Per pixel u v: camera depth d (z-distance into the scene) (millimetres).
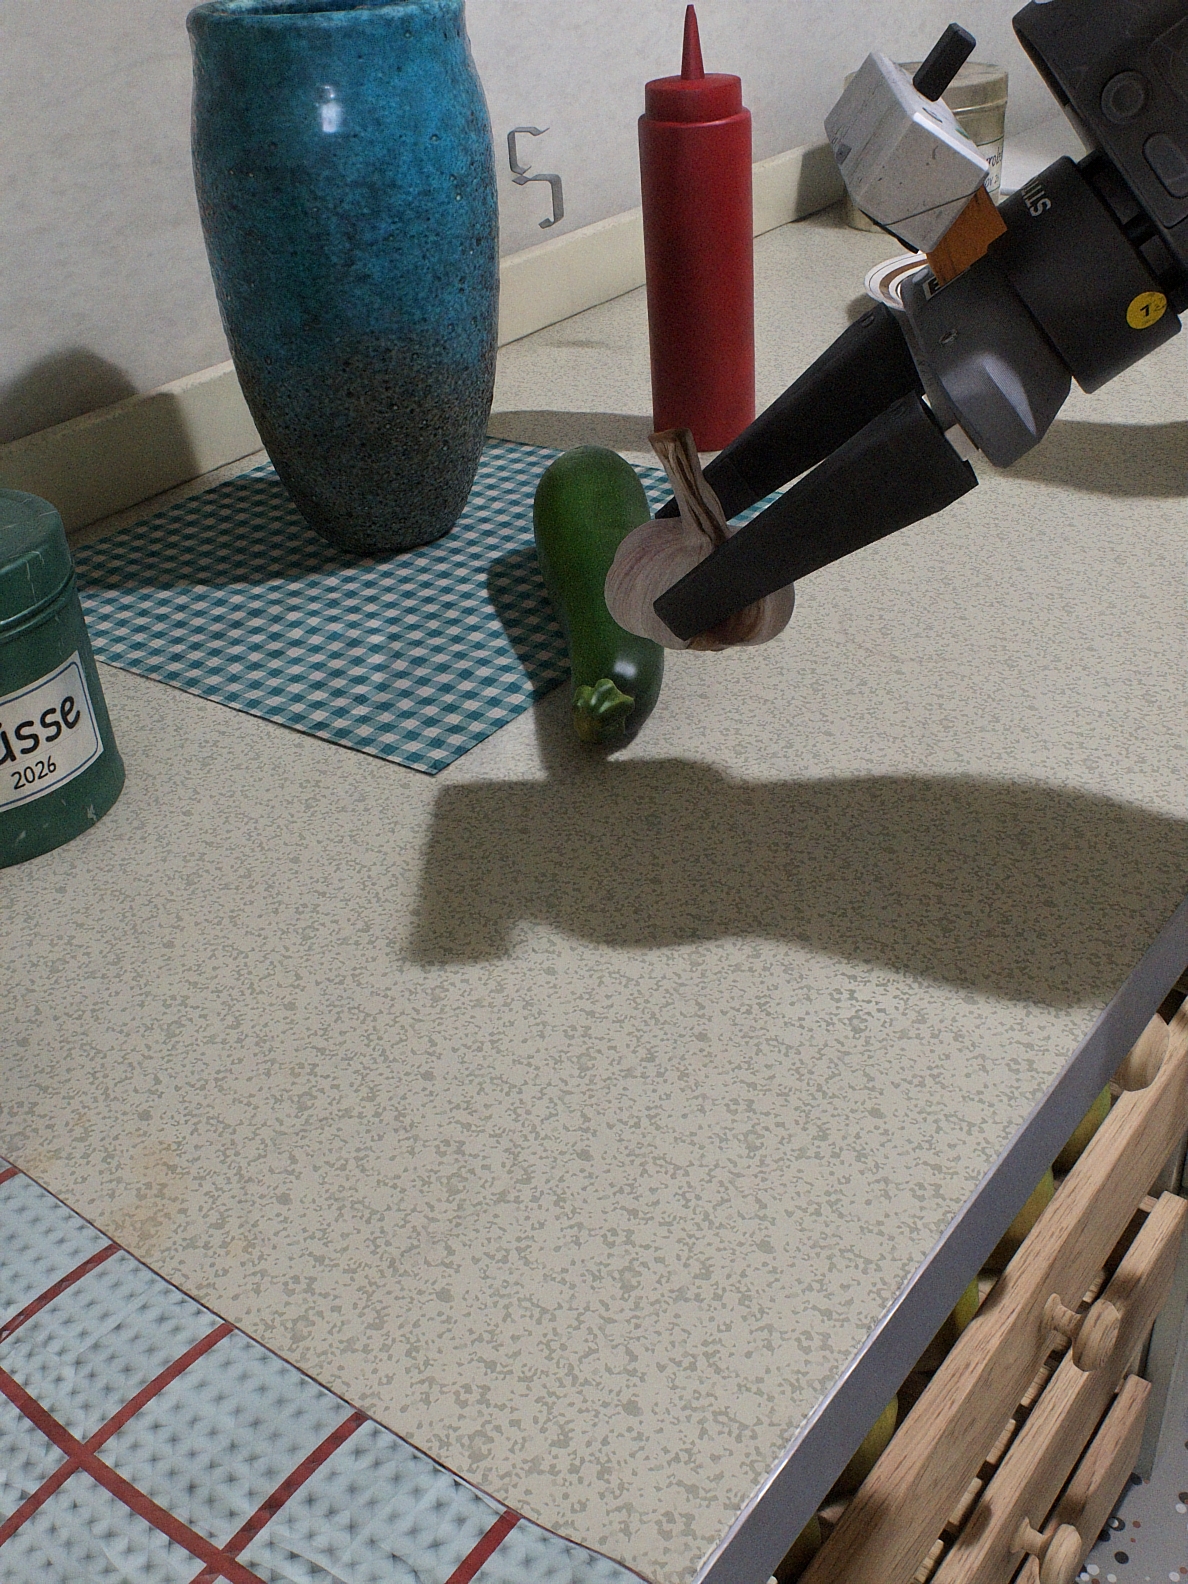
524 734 603
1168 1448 1291
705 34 1121
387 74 620
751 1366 358
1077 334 424
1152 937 478
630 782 569
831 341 987
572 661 594
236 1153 425
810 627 663
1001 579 690
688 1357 361
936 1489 693
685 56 758
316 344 666
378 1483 337
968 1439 713
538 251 1020
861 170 396
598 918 503
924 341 437
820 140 1261
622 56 1057
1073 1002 455
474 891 519
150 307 818
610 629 591
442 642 668
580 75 1029
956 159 385
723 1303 374
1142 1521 1239
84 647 555
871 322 487
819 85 1256
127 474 814
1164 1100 849
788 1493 344
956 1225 389
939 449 422
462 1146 422
